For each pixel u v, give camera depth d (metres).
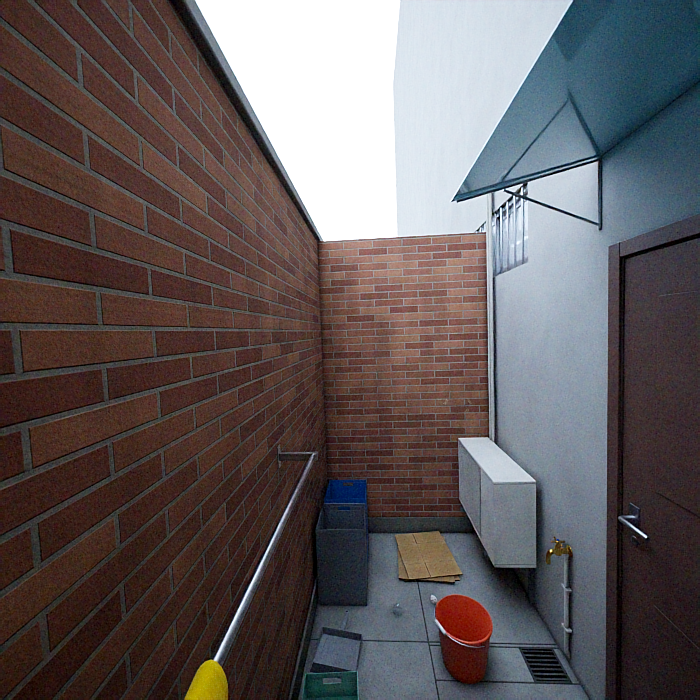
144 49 0.644
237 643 0.966
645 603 1.175
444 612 1.798
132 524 0.570
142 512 0.596
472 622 1.783
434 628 1.900
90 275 0.502
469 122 2.970
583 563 1.526
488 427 2.724
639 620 1.205
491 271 2.473
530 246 1.925
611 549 1.319
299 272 1.988
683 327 0.992
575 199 1.493
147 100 0.648
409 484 2.793
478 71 2.693
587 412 1.460
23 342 0.402
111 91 0.556
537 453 1.926
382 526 2.810
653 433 1.117
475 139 2.823
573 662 1.633
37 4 0.434
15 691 0.381
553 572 1.793
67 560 0.449
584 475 1.496
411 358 2.729
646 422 1.144
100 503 0.506
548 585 1.851
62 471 0.447
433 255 2.669
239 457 1.025
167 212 0.700
